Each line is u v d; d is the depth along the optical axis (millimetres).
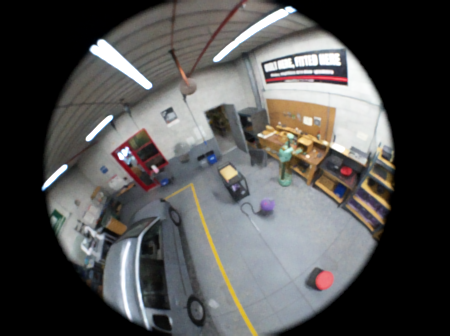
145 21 330
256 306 1074
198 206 3469
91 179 3744
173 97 3294
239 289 1445
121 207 5093
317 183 2286
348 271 722
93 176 3719
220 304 1268
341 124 1427
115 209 4744
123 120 3118
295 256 1550
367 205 1021
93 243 2308
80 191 2897
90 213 3010
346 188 1720
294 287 1104
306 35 836
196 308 1129
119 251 1288
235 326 819
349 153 1345
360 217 1177
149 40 628
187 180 4713
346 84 889
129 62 816
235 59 3026
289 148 2245
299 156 2402
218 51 1851
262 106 3588
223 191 3589
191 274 1921
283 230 2063
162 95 3139
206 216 3093
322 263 1170
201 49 1457
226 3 368
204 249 2356
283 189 2825
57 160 1064
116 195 4498
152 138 3885
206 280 1750
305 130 2465
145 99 3019
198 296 1477
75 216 2157
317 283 797
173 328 514
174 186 4727
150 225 1954
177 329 523
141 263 1188
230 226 2629
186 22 571
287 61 1661
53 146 662
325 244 1398
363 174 1207
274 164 3632
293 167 2919
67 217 1753
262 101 3423
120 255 1215
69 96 431
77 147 1899
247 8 454
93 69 455
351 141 1349
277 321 691
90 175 3624
